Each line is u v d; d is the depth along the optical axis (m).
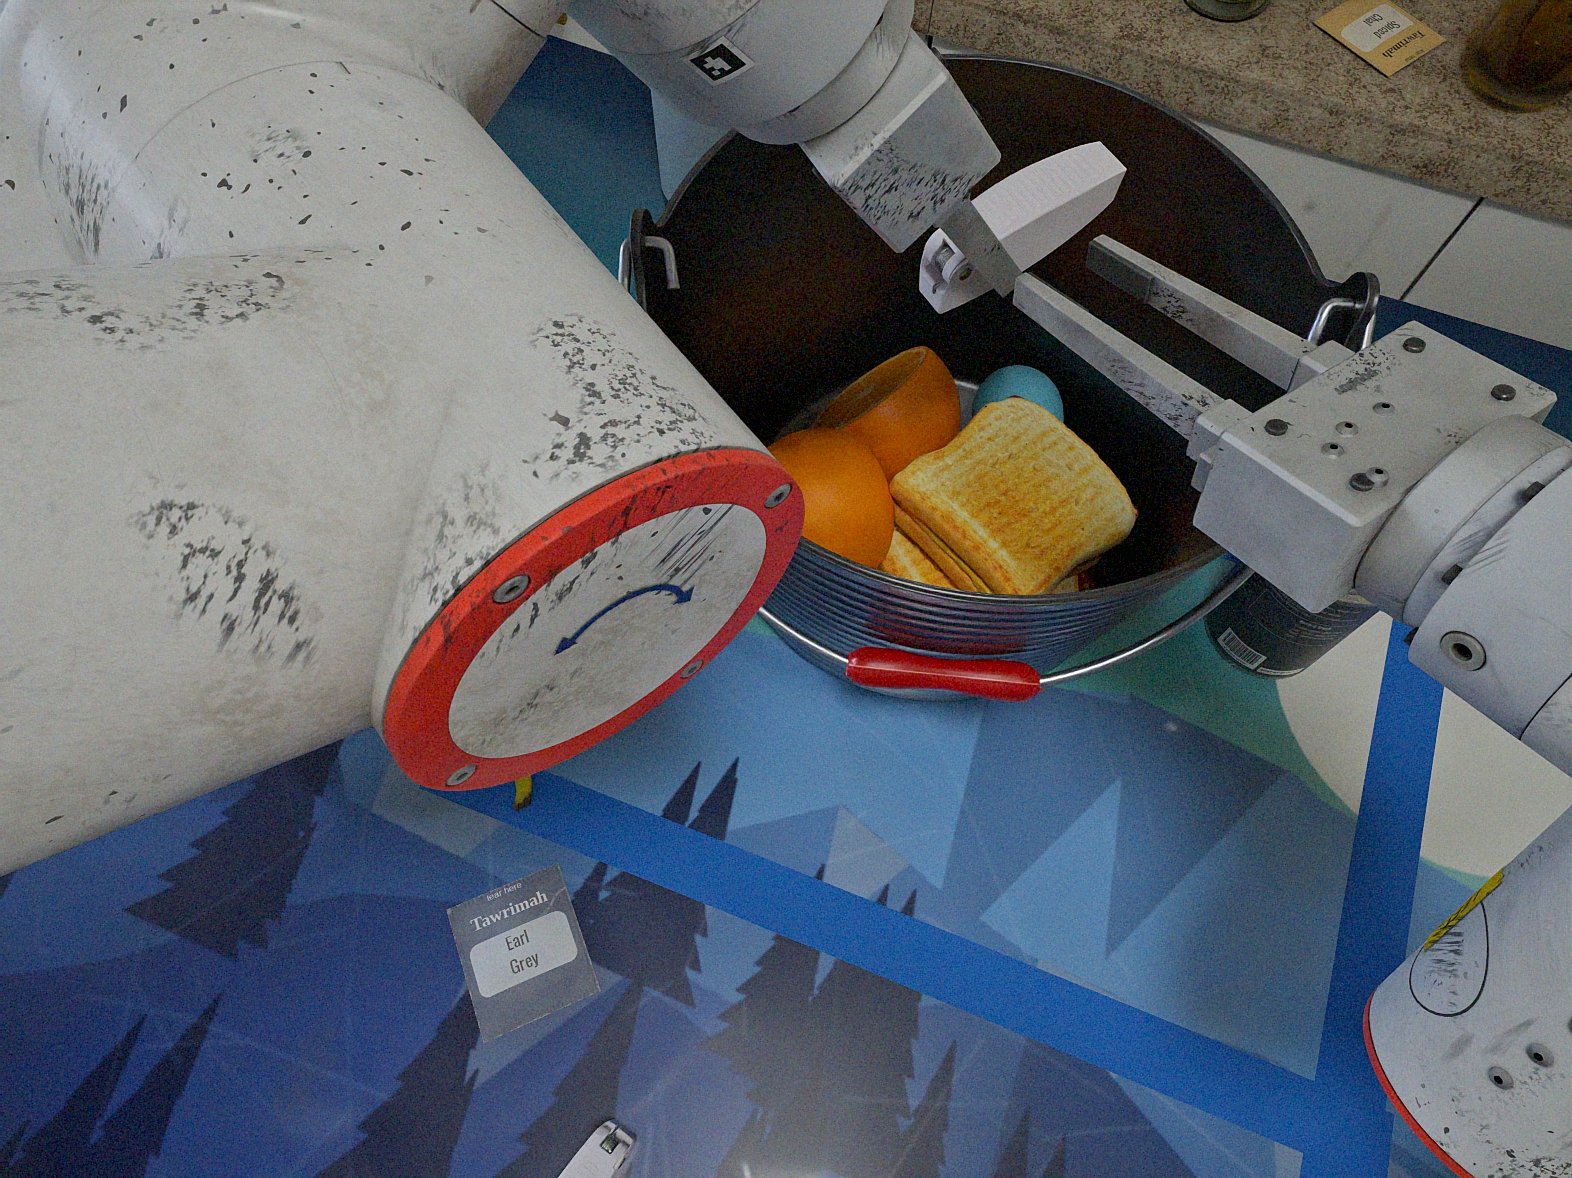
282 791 0.629
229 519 0.131
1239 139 0.865
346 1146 0.552
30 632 0.119
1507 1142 0.306
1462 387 0.324
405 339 0.151
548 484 0.145
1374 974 0.602
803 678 0.668
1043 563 0.603
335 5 0.187
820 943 0.600
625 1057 0.573
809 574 0.485
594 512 0.144
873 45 0.274
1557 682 0.271
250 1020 0.576
